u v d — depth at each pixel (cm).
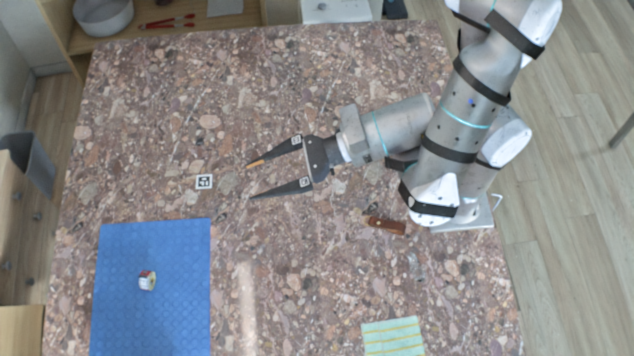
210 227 139.6
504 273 134.0
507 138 104.0
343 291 131.3
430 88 165.5
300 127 156.8
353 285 132.2
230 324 126.4
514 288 220.8
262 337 125.0
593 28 308.3
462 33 89.0
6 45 244.5
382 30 178.6
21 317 136.4
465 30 86.3
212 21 228.8
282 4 265.6
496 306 129.4
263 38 175.7
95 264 133.4
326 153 100.5
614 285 221.0
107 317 125.8
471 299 130.4
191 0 236.1
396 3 305.2
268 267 134.3
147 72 167.7
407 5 311.0
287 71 168.1
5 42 243.4
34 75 276.5
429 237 139.2
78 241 136.6
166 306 127.9
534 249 230.3
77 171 148.0
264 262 135.0
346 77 167.1
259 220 141.1
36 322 135.9
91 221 139.8
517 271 224.9
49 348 121.2
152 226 139.1
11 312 136.9
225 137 154.6
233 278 132.6
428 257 136.3
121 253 134.8
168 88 164.2
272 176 148.1
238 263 134.7
